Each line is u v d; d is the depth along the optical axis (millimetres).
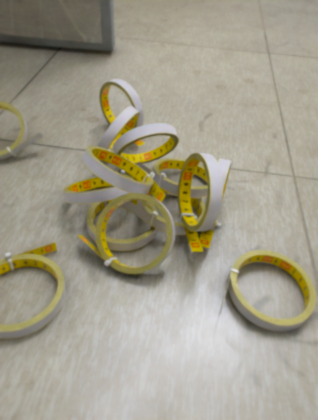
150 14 994
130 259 387
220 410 287
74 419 278
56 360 307
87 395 290
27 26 742
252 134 583
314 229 436
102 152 421
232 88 699
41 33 750
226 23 976
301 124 614
